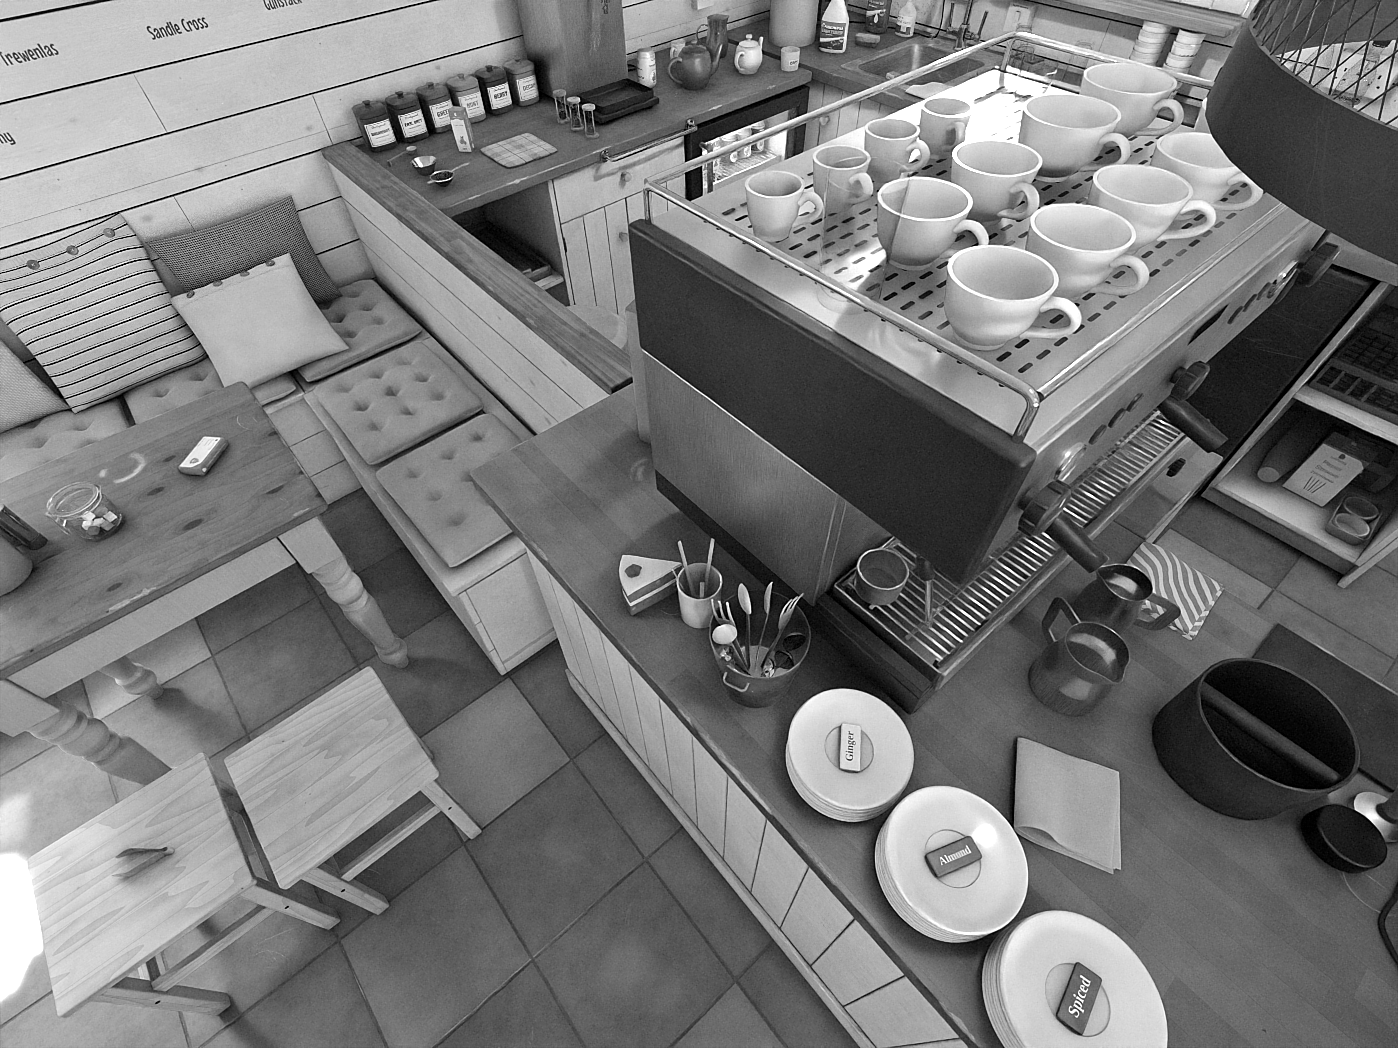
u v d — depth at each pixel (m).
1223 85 0.299
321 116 2.149
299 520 1.445
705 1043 1.465
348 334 2.252
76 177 1.869
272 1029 1.503
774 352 0.702
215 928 1.629
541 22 2.241
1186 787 0.868
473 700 1.979
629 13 2.585
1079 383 0.594
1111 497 1.039
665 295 0.805
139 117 1.879
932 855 0.767
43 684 1.340
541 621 1.985
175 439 1.587
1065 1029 0.673
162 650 2.111
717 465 0.934
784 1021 1.485
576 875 1.679
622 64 2.379
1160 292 0.676
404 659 2.025
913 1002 1.002
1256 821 0.852
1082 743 0.919
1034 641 1.017
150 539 1.400
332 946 1.600
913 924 0.765
